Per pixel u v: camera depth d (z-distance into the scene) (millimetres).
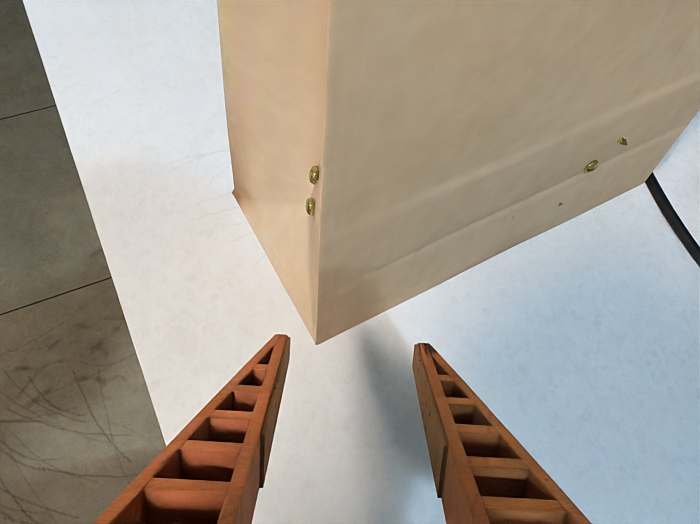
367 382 275
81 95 334
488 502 117
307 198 261
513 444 139
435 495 256
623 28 195
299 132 232
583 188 302
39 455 962
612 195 334
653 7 194
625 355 296
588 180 296
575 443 272
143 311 280
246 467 123
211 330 279
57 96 332
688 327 307
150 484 116
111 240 295
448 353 286
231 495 114
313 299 262
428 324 292
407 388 276
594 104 230
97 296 1096
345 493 252
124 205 305
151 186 311
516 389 281
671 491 267
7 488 936
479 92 180
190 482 117
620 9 184
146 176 314
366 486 254
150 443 989
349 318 275
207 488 116
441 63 160
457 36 154
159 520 117
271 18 193
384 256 241
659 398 287
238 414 145
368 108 159
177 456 128
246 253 299
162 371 268
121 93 337
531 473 129
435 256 270
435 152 196
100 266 1124
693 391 290
